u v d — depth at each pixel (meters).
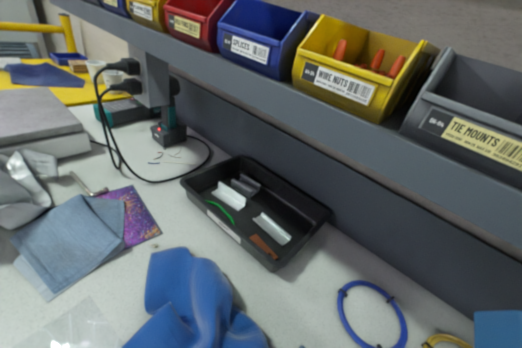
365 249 0.532
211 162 0.677
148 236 0.438
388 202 0.463
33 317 0.302
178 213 0.500
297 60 0.241
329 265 0.476
